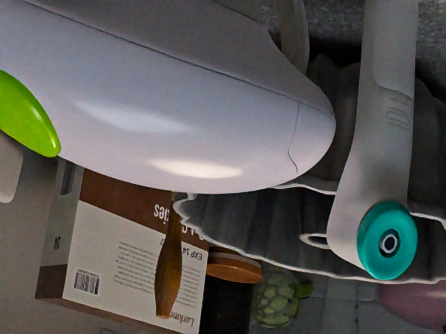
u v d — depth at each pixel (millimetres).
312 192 543
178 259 628
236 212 651
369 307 1316
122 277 775
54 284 742
